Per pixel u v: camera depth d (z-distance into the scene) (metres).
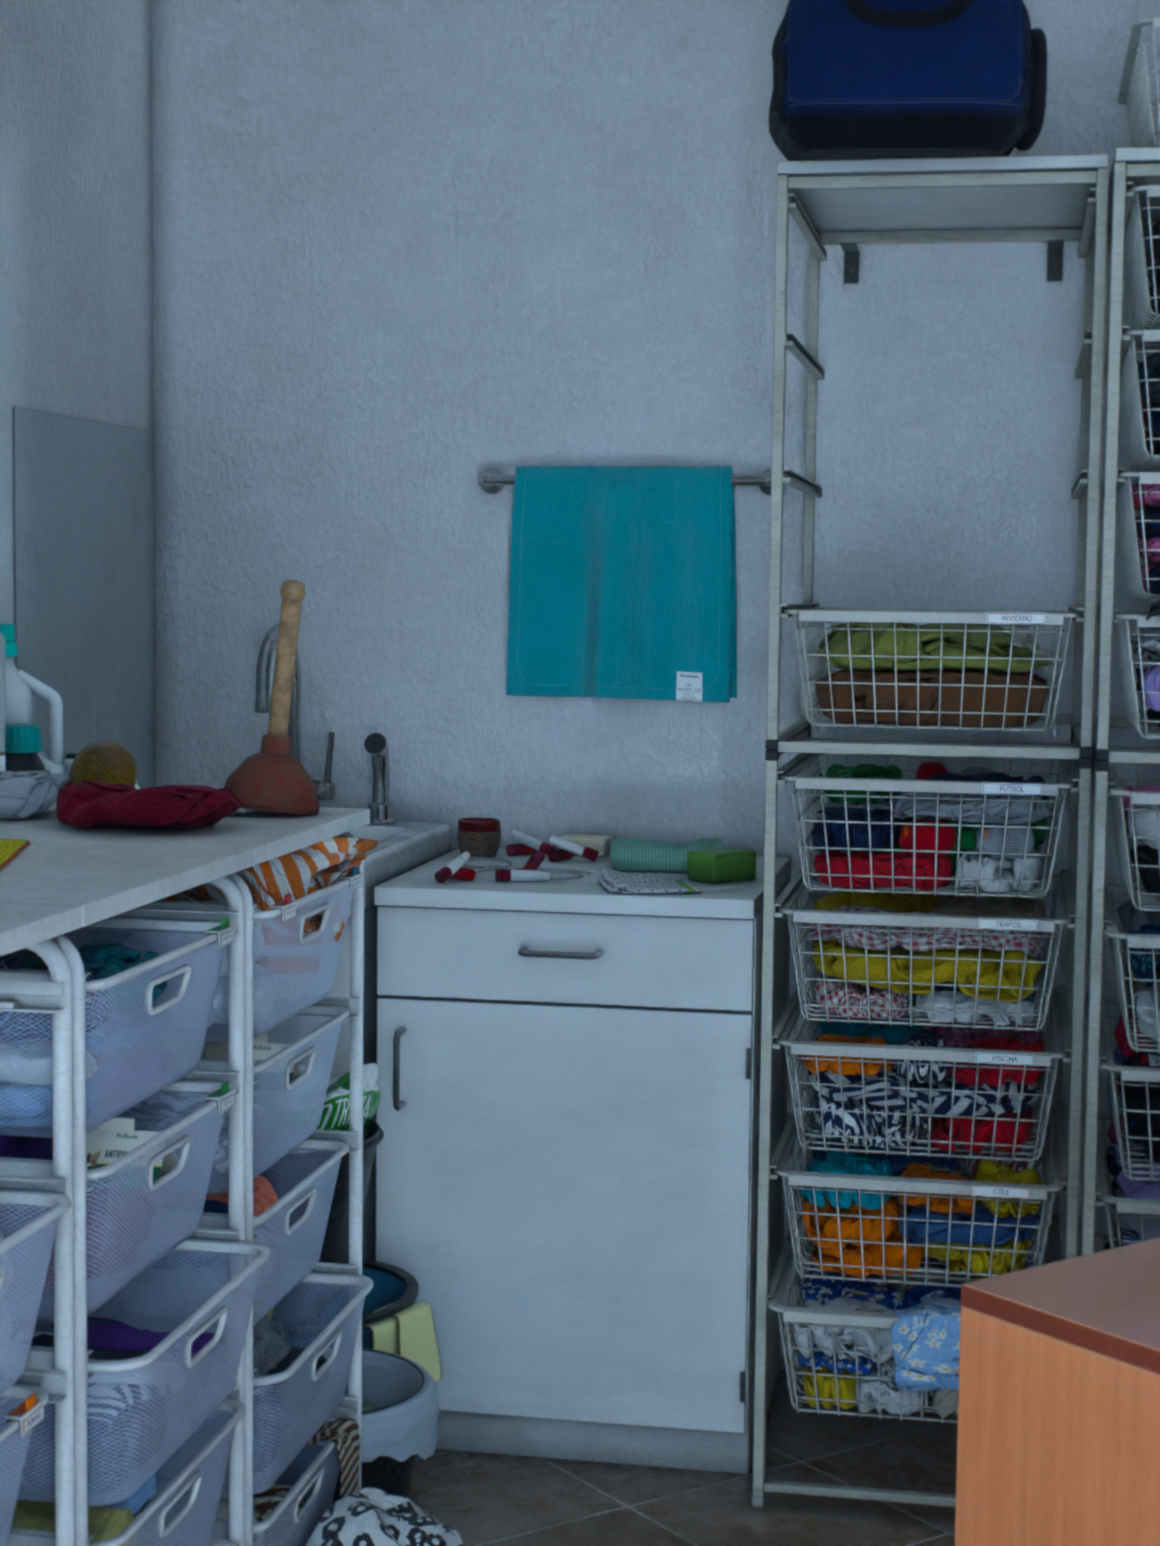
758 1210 3.316
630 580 3.797
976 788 3.201
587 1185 3.419
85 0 3.689
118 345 3.861
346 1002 2.735
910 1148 3.353
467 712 3.963
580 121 3.852
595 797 3.934
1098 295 3.135
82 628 3.733
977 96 3.045
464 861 3.513
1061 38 3.704
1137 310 3.371
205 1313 2.100
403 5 3.891
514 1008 3.419
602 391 3.880
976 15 3.049
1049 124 3.718
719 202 3.821
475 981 3.426
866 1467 3.505
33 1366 1.954
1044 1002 3.336
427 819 3.990
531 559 3.832
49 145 3.568
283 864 2.559
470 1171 3.450
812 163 3.186
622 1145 3.405
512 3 3.858
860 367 3.800
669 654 3.818
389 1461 2.875
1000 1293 1.884
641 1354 3.424
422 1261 3.474
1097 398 3.146
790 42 3.074
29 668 3.536
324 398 3.966
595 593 3.808
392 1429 2.837
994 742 3.718
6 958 2.090
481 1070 3.435
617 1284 3.422
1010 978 3.304
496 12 3.863
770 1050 3.295
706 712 3.889
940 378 3.779
